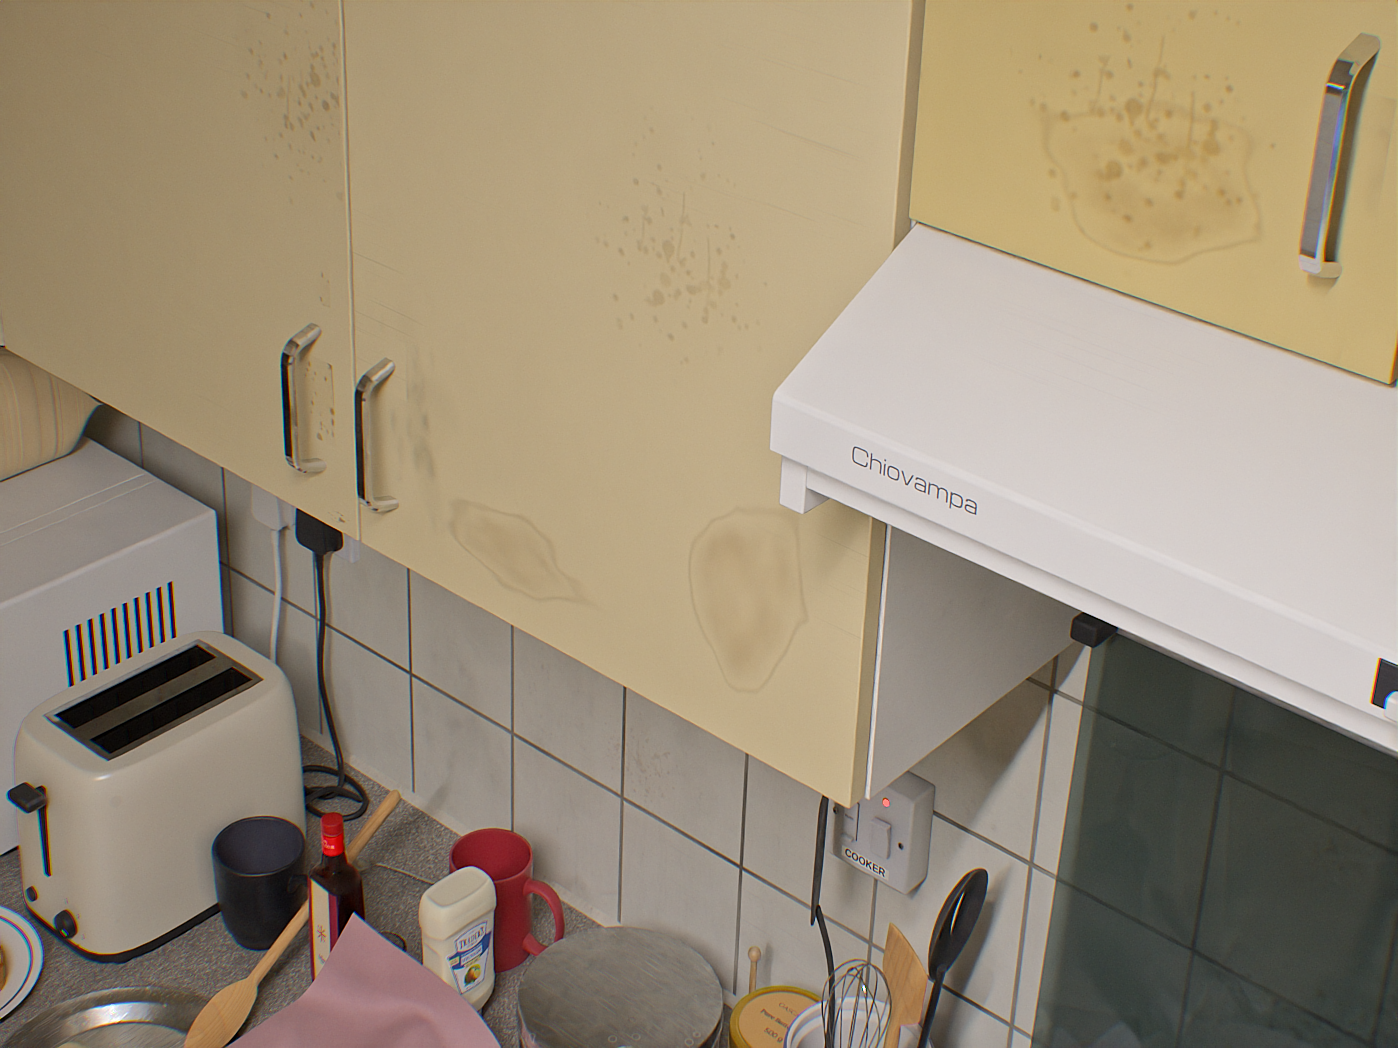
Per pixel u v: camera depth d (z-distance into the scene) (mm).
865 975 1899
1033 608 1513
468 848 2065
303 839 2045
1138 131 1103
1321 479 1035
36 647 2090
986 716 1717
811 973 1945
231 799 2060
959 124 1174
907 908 1840
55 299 1836
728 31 1261
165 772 1986
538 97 1381
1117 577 1045
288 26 1524
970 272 1187
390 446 1590
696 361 1358
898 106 1197
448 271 1489
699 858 1999
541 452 1481
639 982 1925
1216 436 1068
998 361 1137
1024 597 1497
